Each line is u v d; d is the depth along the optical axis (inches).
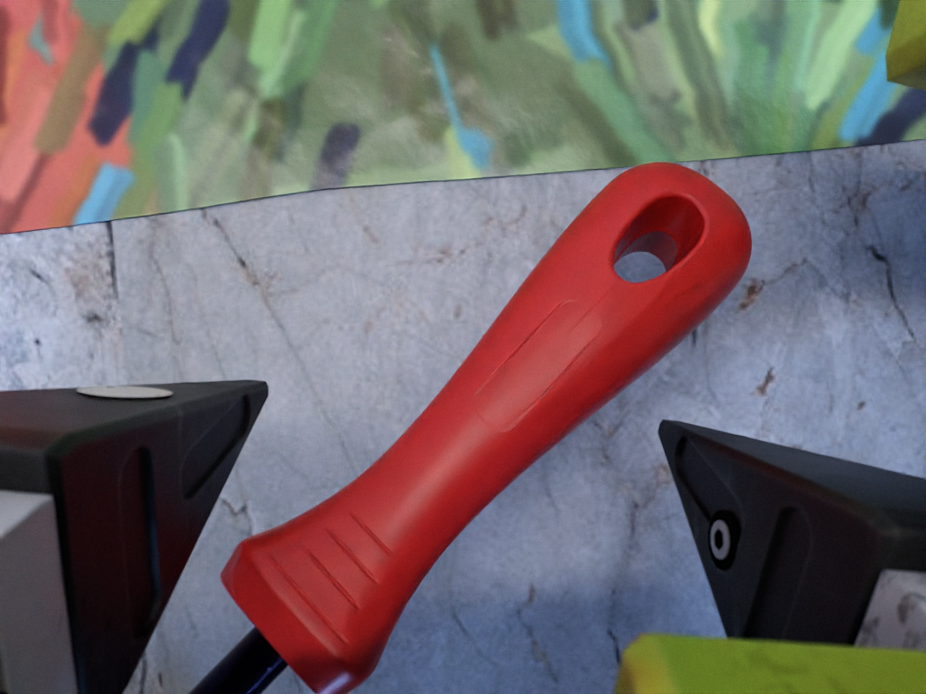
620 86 6.09
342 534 3.60
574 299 4.00
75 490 2.12
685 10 6.09
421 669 6.21
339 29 6.05
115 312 6.11
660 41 6.09
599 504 6.20
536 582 6.21
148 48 6.03
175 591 6.17
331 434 6.16
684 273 4.10
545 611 6.22
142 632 2.78
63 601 2.12
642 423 6.19
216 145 6.06
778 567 2.77
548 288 4.07
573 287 4.03
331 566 3.49
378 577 3.53
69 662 2.18
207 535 6.16
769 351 6.19
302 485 6.16
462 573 6.20
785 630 2.61
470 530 6.19
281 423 6.15
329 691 3.28
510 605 6.21
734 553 3.13
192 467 3.21
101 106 6.04
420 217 6.13
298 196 6.11
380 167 6.08
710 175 6.15
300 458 6.16
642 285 4.04
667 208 4.44
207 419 3.28
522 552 6.20
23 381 6.11
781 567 2.75
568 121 6.09
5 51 6.01
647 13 6.08
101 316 6.11
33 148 6.04
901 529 2.06
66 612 2.14
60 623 2.11
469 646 6.21
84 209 6.05
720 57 6.10
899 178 6.18
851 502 2.32
